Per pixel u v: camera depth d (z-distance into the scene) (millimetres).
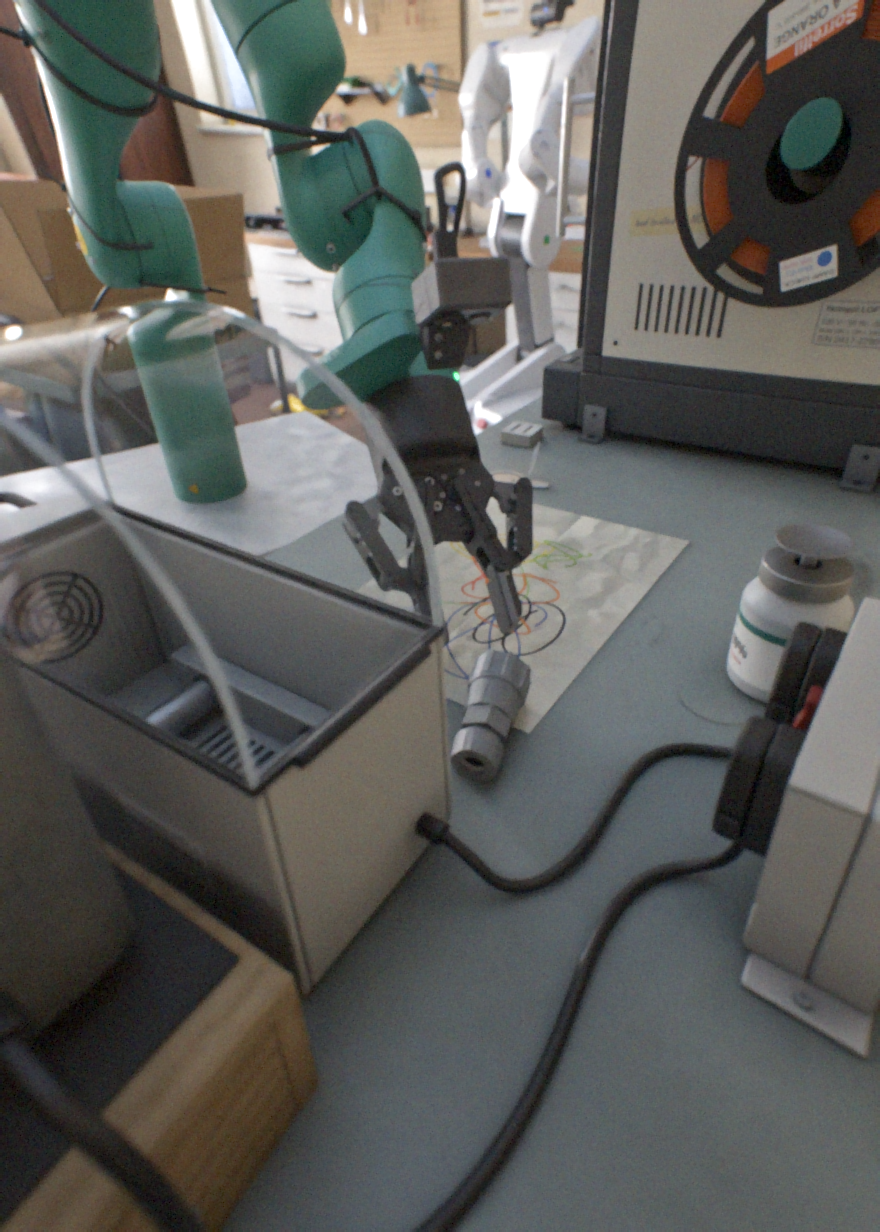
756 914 325
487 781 430
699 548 651
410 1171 280
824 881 294
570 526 693
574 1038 313
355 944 350
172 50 4190
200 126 4271
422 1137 288
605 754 445
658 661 519
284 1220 273
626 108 706
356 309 493
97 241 747
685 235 654
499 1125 290
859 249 646
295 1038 276
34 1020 212
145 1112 231
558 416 893
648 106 695
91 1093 235
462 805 416
